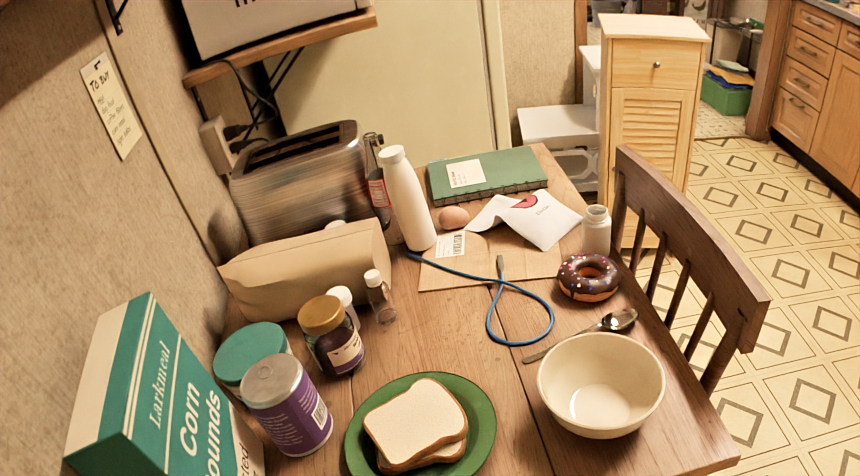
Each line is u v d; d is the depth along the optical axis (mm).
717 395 1645
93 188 461
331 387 729
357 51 1179
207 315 781
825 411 1605
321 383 734
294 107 1251
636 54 1325
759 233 2105
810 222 2163
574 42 1952
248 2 668
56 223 390
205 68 722
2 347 310
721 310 675
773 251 2038
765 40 2138
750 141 2596
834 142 2111
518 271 836
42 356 369
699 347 1753
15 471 316
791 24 1981
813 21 1805
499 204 941
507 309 794
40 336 367
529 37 1887
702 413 682
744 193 2281
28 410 342
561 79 2095
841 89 1910
